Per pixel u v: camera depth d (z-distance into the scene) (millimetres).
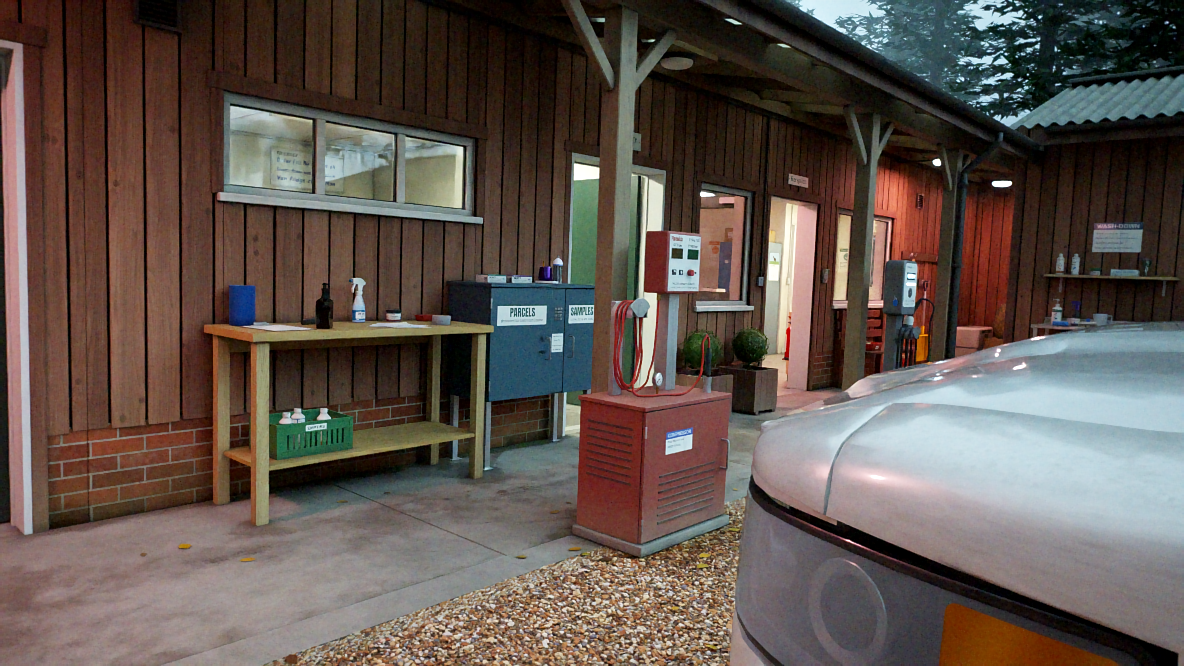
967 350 11810
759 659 713
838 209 8866
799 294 8736
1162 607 435
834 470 626
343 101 4331
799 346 8757
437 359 4826
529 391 4976
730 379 6679
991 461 537
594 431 3580
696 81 6647
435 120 4785
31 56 3283
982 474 530
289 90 4102
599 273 3890
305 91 4166
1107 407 594
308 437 3874
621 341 3542
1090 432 551
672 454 3537
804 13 4252
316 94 4213
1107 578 456
